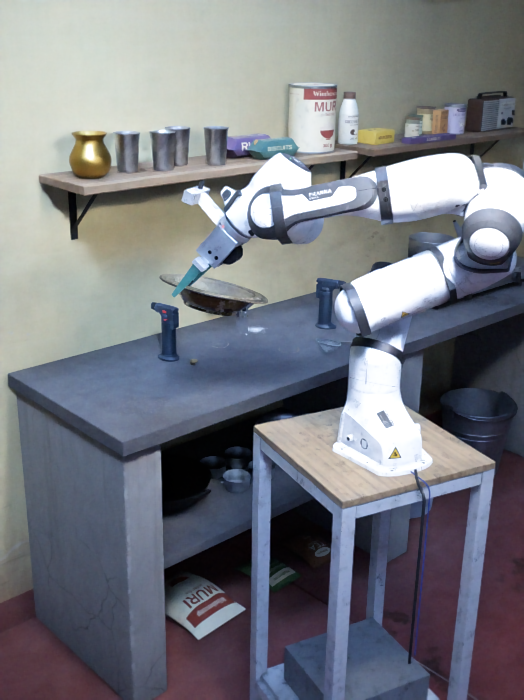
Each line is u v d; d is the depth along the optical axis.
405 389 2.797
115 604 2.288
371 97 3.101
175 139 2.449
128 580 2.209
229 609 2.703
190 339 2.684
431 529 3.203
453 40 3.322
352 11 2.929
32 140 2.284
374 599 2.367
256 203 1.685
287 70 2.806
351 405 1.907
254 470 2.077
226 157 2.637
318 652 2.198
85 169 2.235
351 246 3.240
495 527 3.222
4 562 2.575
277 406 3.199
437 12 3.218
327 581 2.899
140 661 2.312
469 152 3.577
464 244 1.586
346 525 1.753
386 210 1.624
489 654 2.576
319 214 1.644
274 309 2.970
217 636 2.633
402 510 2.974
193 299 1.949
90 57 2.332
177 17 2.480
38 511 2.510
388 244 3.382
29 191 2.316
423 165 1.596
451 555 3.050
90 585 2.371
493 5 3.429
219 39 2.597
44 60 2.247
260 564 2.145
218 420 2.227
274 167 1.767
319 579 2.908
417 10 3.143
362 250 3.288
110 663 2.388
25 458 2.495
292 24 2.770
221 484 2.673
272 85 2.781
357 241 3.255
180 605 2.667
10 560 2.587
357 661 2.169
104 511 2.218
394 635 2.650
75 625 2.499
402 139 2.992
